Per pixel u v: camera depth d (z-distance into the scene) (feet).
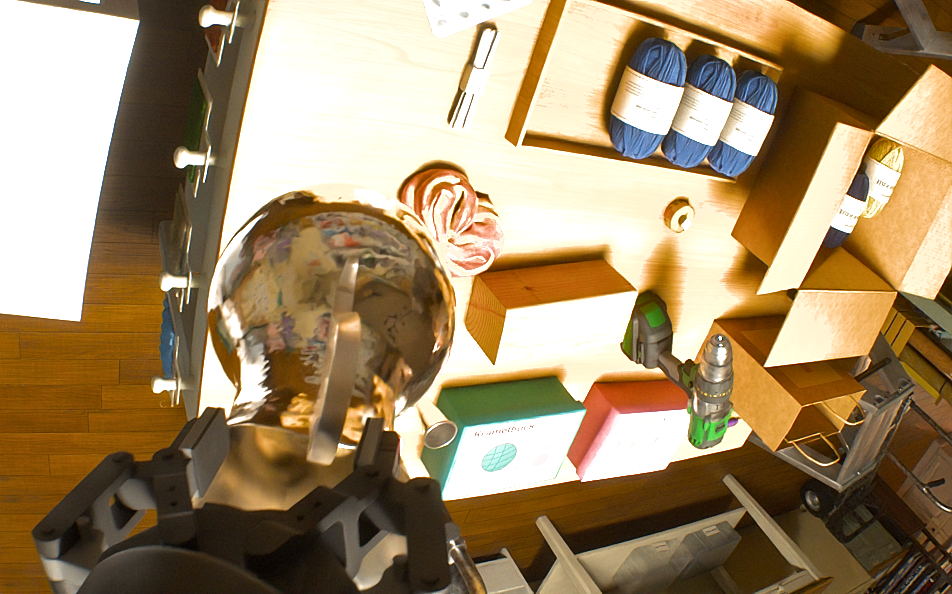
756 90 3.040
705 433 3.424
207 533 0.707
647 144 2.886
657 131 2.839
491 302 3.099
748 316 4.354
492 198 3.018
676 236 3.639
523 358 3.180
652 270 3.701
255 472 1.191
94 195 2.457
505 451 3.532
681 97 2.965
